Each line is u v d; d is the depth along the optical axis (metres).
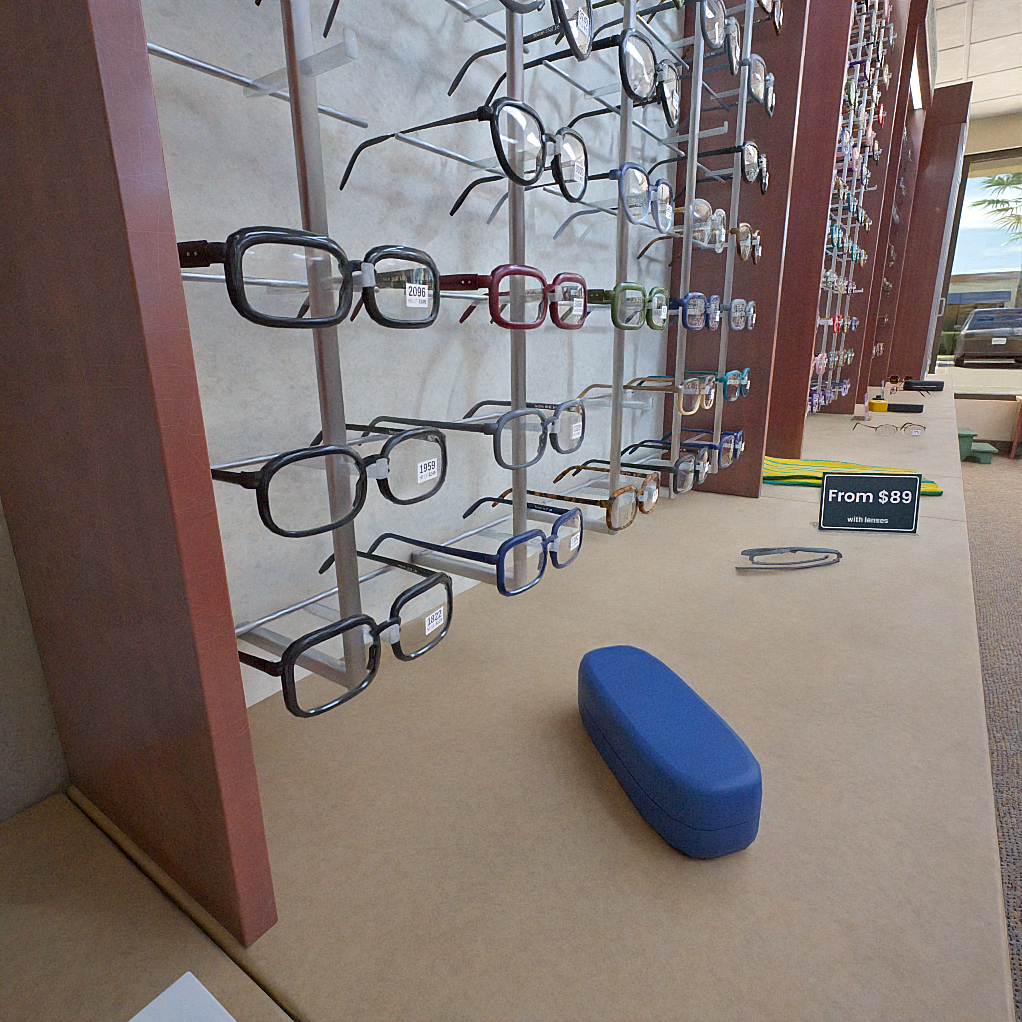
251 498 0.454
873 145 1.792
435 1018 0.256
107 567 0.277
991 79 4.124
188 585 0.238
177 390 0.224
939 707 0.463
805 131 1.210
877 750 0.416
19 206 0.244
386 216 0.521
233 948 0.288
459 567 0.573
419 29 0.522
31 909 0.309
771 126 0.922
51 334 0.254
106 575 0.280
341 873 0.327
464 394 0.641
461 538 0.526
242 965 0.283
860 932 0.290
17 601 0.370
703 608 0.637
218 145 0.398
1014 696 1.777
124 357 0.222
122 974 0.276
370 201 0.505
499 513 0.726
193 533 0.236
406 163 0.531
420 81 0.531
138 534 0.250
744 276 0.991
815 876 0.320
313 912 0.305
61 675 0.355
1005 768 1.486
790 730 0.439
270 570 0.476
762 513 0.972
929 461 1.341
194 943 0.290
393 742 0.433
